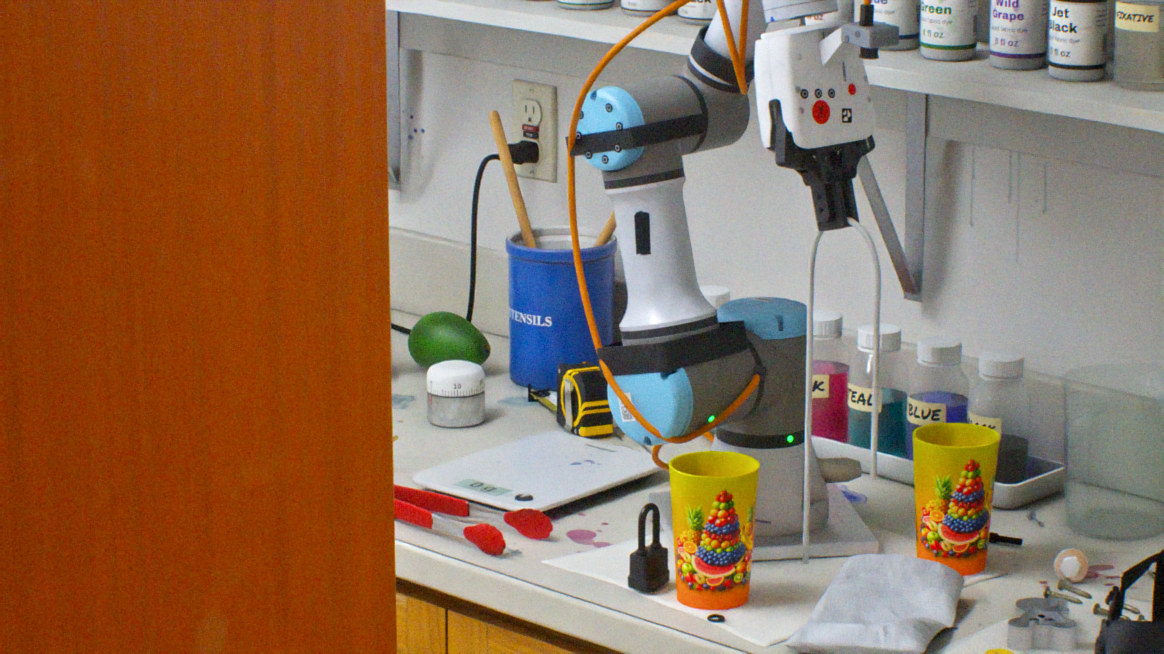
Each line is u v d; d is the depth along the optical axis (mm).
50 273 850
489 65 3670
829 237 3347
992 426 3066
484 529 2925
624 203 2833
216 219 909
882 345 3167
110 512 885
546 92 3602
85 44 849
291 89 931
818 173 2661
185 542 916
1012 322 3191
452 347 3512
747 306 2944
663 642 2737
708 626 2738
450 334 3515
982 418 3070
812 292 2720
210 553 927
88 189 859
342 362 971
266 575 952
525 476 3110
